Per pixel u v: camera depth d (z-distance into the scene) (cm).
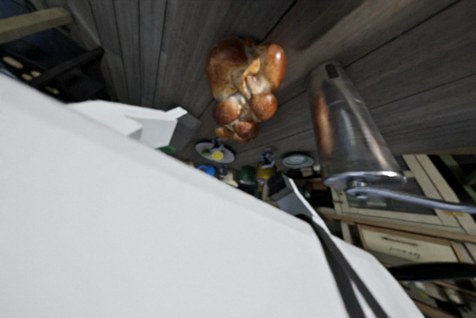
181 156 67.9
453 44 12.1
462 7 10.3
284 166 48.6
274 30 14.0
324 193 134.7
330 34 13.3
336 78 13.1
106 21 78.9
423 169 77.9
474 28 11.0
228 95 18.5
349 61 15.0
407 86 16.0
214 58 13.9
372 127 9.2
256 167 56.9
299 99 21.1
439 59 13.2
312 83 15.7
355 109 10.3
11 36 62.8
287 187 7.9
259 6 12.7
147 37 82.0
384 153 7.9
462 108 16.9
